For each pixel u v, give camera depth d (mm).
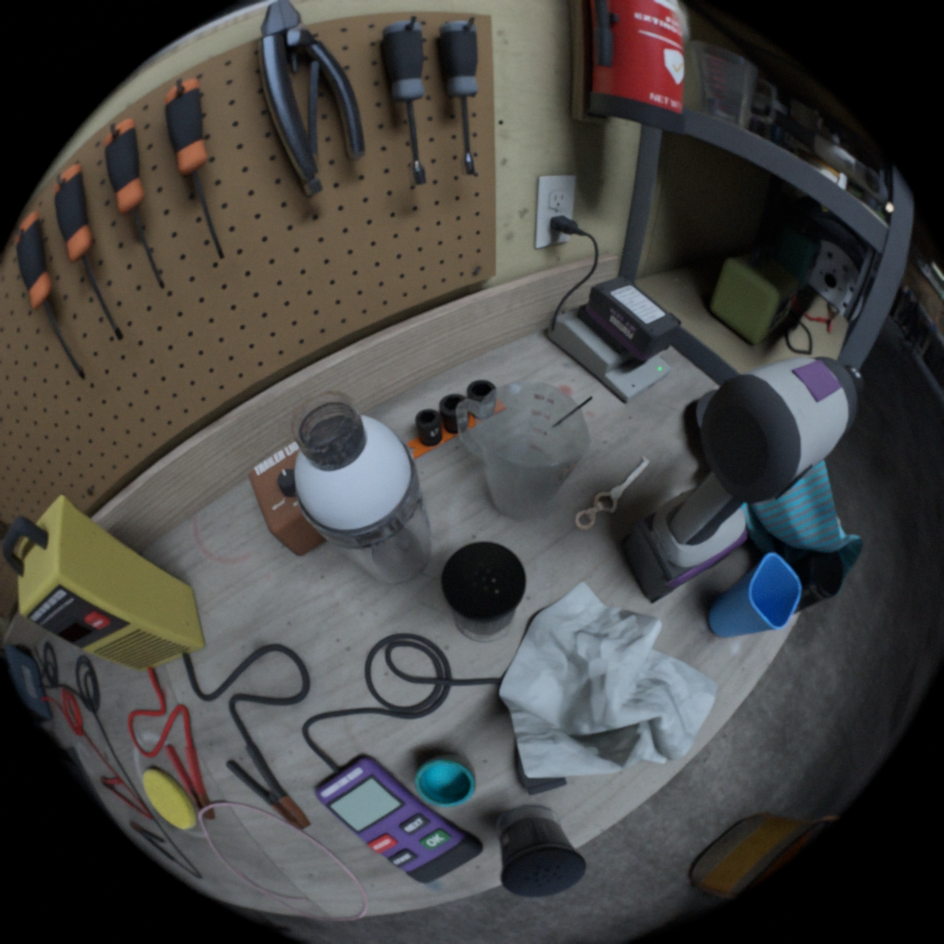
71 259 107
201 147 137
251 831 180
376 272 358
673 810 686
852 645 853
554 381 522
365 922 356
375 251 339
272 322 325
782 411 131
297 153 196
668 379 524
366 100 202
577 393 509
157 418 296
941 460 1305
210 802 190
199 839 136
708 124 276
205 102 114
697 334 563
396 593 364
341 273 335
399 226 331
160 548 384
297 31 93
